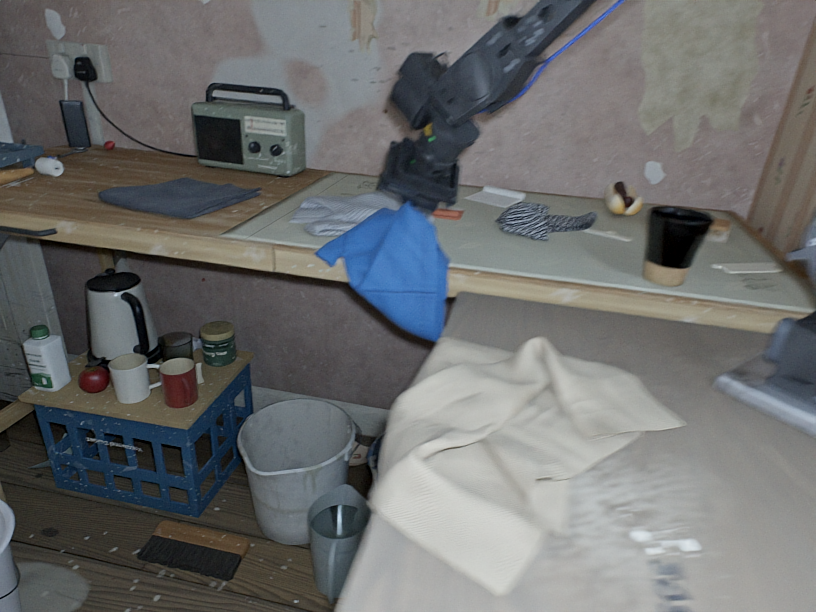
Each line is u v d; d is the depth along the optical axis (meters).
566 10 0.559
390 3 1.218
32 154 1.198
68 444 1.467
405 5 1.213
